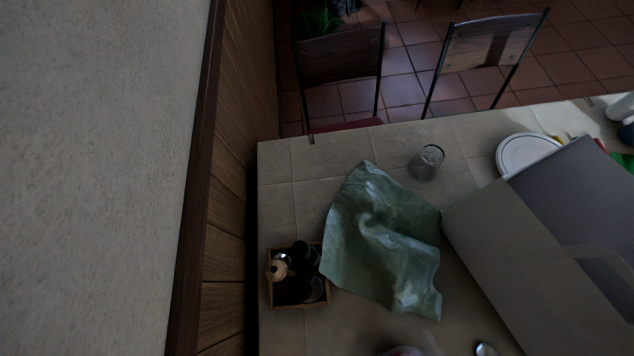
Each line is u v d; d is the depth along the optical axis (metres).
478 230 0.467
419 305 0.521
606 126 0.680
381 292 0.531
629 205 0.367
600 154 0.371
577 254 0.302
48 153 0.205
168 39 0.414
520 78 1.700
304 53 0.891
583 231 0.448
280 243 0.626
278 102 1.661
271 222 0.651
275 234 0.637
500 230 0.412
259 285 0.588
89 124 0.247
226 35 0.740
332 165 0.707
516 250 0.396
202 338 0.398
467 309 0.528
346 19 2.141
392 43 1.962
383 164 0.694
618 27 1.823
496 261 0.454
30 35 0.201
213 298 0.453
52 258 0.197
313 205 0.661
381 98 1.735
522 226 0.365
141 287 0.286
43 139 0.202
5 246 0.169
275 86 1.666
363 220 0.582
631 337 0.279
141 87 0.332
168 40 0.413
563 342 0.379
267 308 0.565
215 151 0.550
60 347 0.194
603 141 0.662
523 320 0.448
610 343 0.306
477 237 0.481
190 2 0.517
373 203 0.602
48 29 0.217
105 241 0.248
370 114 1.684
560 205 0.470
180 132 0.415
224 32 0.724
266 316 0.558
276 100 1.625
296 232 0.634
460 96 1.680
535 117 0.713
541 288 0.378
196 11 0.542
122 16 0.312
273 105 1.469
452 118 0.737
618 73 1.644
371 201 0.605
